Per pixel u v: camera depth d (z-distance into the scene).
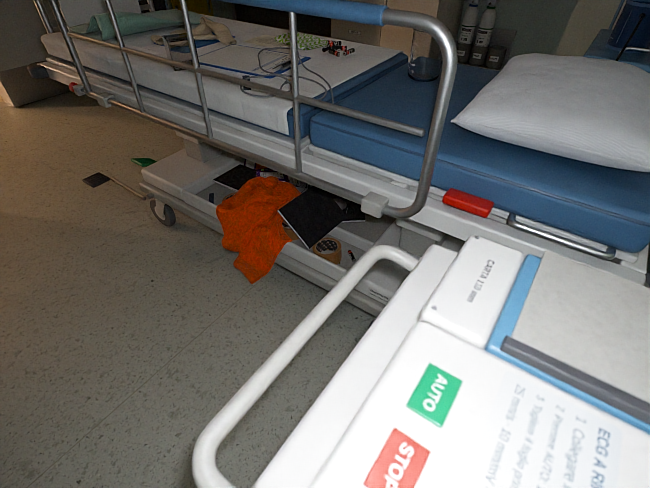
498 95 0.743
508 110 0.713
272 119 0.947
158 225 1.883
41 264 1.675
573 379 0.300
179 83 1.081
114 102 1.238
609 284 0.385
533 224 0.717
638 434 0.278
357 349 0.401
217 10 4.179
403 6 2.611
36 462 1.078
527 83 0.750
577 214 0.651
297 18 5.432
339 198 1.564
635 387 0.302
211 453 0.323
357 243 1.354
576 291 0.378
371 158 0.841
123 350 1.351
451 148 0.766
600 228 0.642
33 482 1.040
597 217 0.635
